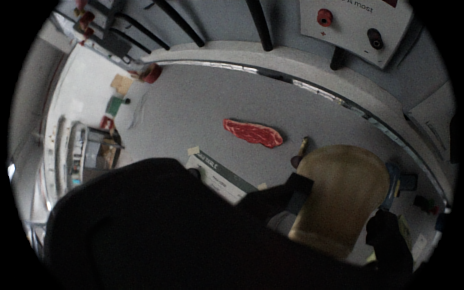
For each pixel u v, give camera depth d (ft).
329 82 0.505
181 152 1.106
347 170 0.176
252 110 0.944
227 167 0.929
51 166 2.206
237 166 0.905
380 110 0.366
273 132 0.828
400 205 0.341
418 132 0.183
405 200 0.319
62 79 1.976
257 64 0.715
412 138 0.237
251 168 0.868
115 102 5.314
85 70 3.312
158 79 1.563
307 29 0.276
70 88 2.840
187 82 1.277
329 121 0.731
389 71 0.219
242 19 0.486
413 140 0.234
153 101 1.467
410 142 0.265
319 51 0.455
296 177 0.216
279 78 0.998
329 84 0.518
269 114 0.893
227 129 0.947
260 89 0.954
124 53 1.207
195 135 1.084
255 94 0.960
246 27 0.540
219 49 0.721
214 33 0.686
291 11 0.317
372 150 0.568
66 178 3.736
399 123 0.290
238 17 0.479
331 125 0.721
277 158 0.820
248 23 0.502
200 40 0.740
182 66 1.400
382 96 0.322
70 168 4.096
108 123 5.597
